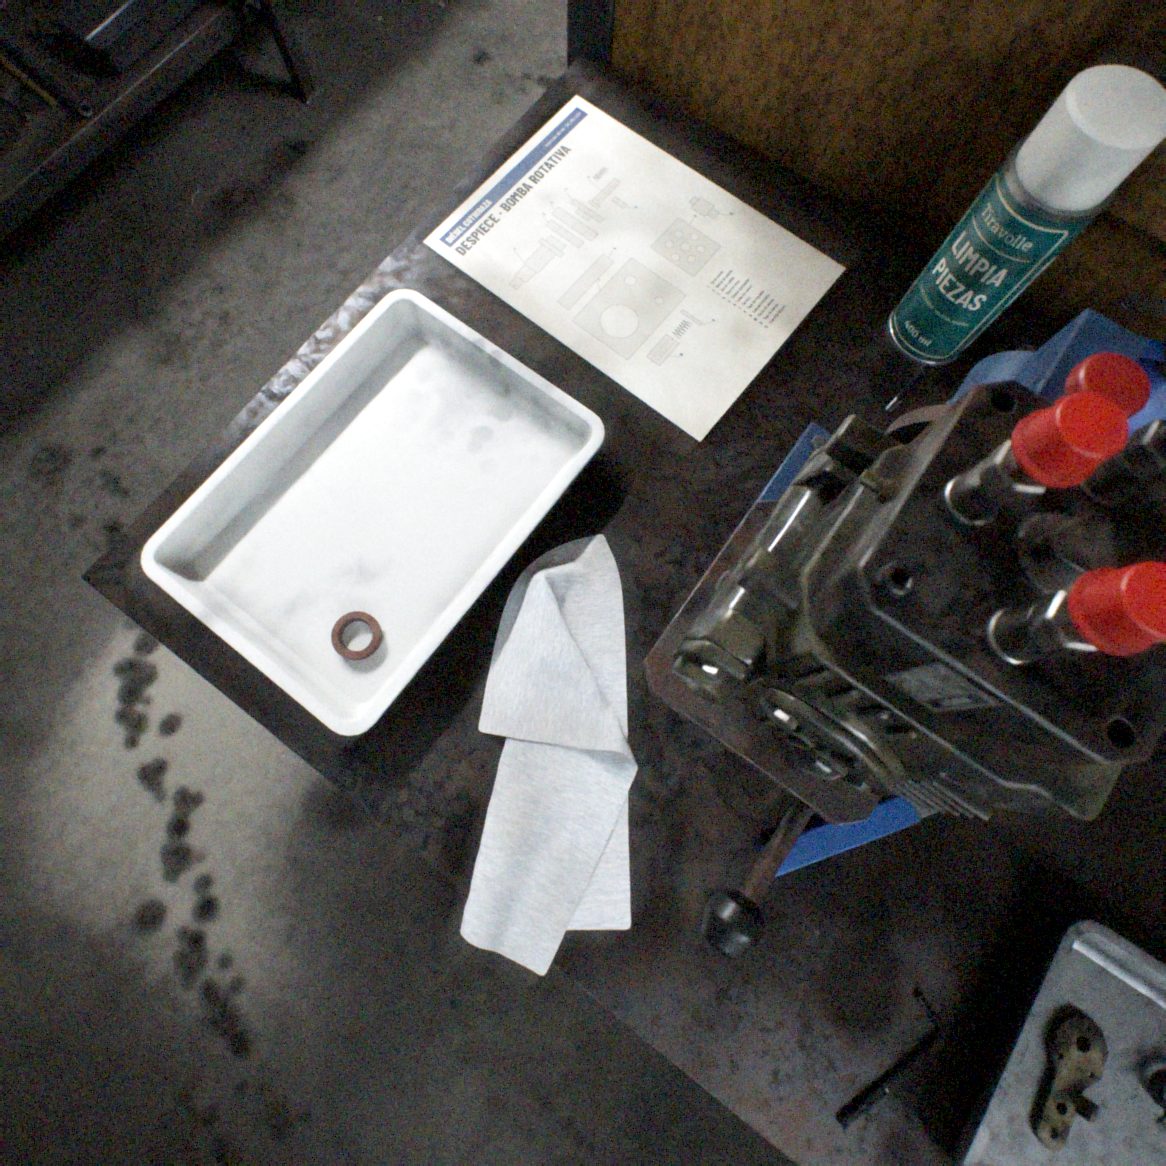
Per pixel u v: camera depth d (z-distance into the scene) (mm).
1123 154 354
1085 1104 401
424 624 481
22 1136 1145
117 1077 1168
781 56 518
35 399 1503
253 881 1250
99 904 1238
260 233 1620
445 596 487
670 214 577
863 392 535
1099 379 231
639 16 563
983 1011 423
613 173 588
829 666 223
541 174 587
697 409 529
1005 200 406
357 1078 1170
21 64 1493
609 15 579
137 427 1487
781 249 568
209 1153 1140
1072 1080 407
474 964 1217
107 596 488
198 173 1665
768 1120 407
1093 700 178
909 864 445
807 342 546
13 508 1436
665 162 591
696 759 461
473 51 1772
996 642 179
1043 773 214
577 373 538
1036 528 188
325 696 458
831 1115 408
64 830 1271
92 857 1259
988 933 434
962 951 432
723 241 570
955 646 182
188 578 484
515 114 1719
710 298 555
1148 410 440
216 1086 1165
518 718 459
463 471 512
